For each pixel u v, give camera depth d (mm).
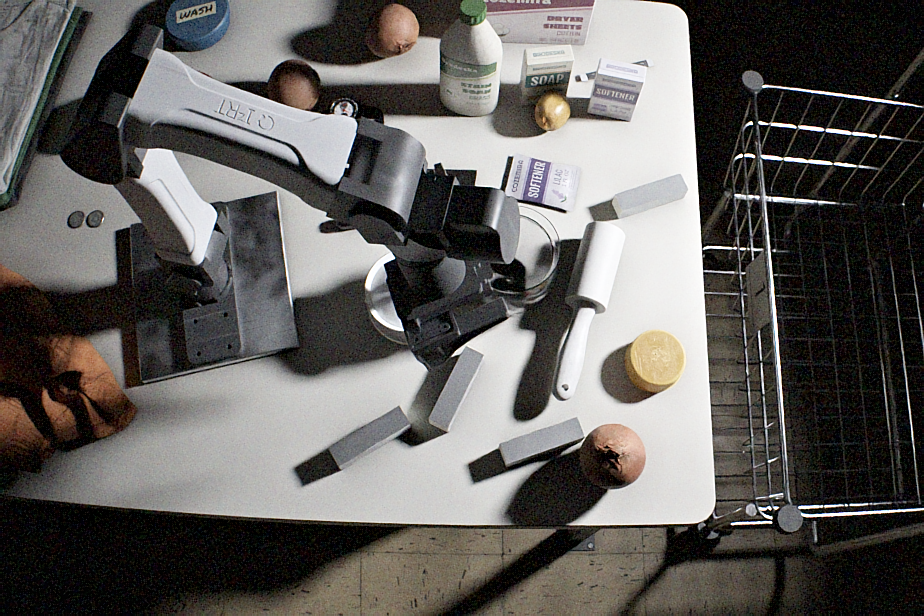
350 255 1003
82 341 826
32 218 898
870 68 2433
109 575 1495
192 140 569
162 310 906
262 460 898
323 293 979
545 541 1779
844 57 2421
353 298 987
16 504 1471
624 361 1050
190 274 807
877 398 2087
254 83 1041
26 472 806
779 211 2189
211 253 819
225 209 956
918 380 2132
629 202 1093
